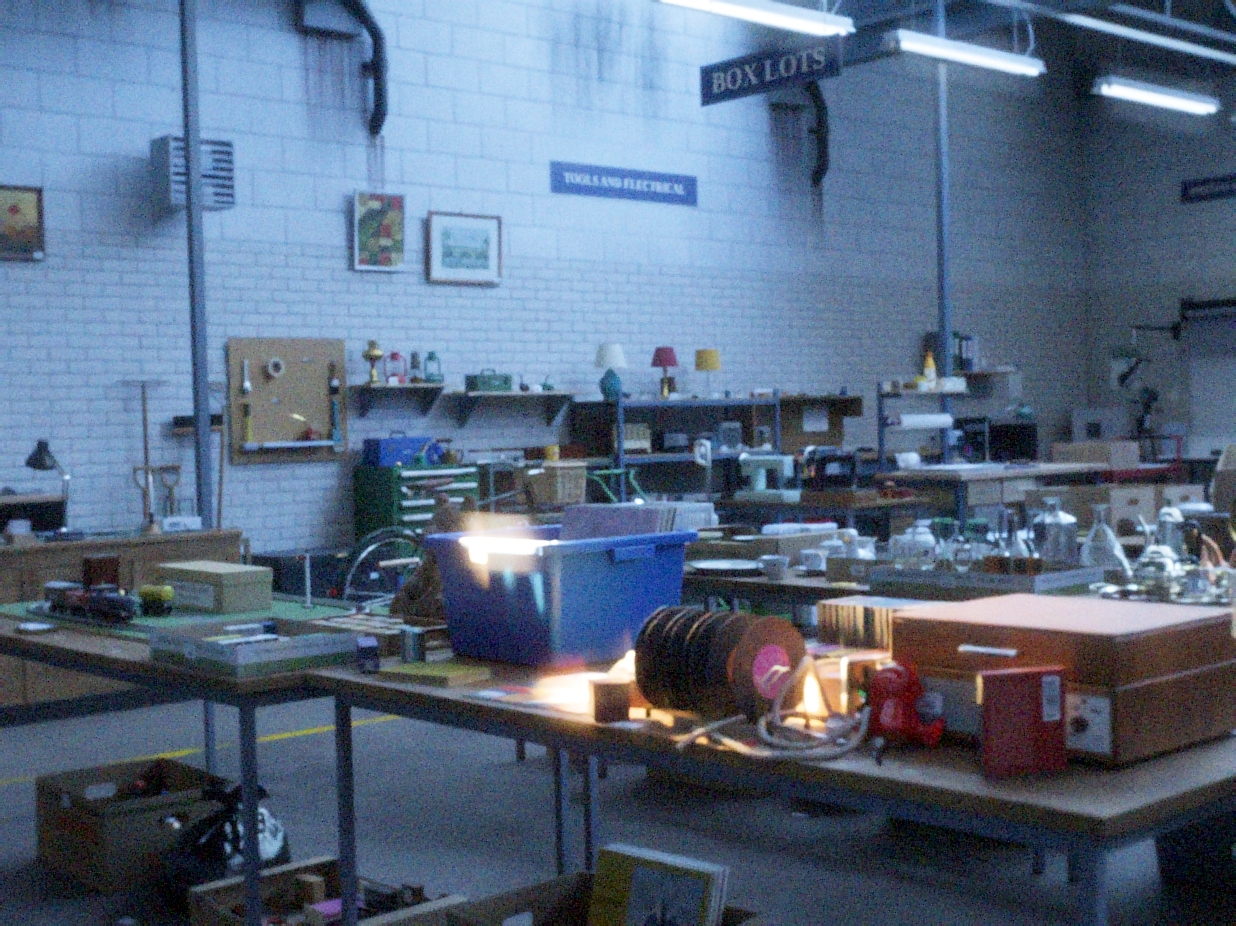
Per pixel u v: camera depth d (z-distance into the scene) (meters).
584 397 12.074
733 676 2.530
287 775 5.785
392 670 3.217
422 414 11.115
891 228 14.434
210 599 4.428
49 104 9.387
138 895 4.329
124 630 4.046
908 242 14.590
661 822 4.961
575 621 3.296
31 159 9.319
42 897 4.335
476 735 6.435
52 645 3.909
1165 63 15.553
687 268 12.771
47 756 6.249
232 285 10.161
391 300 10.946
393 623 3.809
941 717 2.435
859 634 2.991
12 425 9.249
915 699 2.434
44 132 9.369
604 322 12.204
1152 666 2.280
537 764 5.855
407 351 11.032
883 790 2.235
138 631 4.015
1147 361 15.254
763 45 13.340
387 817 5.120
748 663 2.552
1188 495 7.088
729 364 13.087
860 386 14.157
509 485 11.610
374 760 6.005
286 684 3.323
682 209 12.736
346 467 10.714
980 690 2.211
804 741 2.485
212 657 3.390
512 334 11.624
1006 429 15.121
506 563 3.331
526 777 5.645
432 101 11.162
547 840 4.784
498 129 11.538
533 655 3.316
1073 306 16.332
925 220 14.751
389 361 10.934
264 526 10.313
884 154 14.367
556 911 3.525
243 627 3.707
